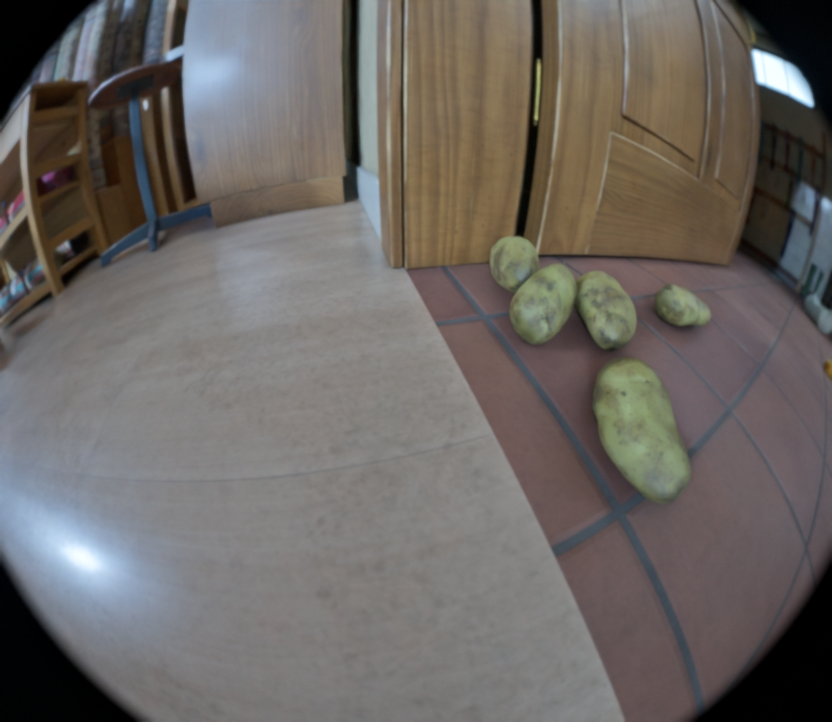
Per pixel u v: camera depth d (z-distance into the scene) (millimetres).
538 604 86
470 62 199
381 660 68
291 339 237
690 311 230
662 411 117
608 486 130
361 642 75
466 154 270
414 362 216
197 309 282
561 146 282
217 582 84
